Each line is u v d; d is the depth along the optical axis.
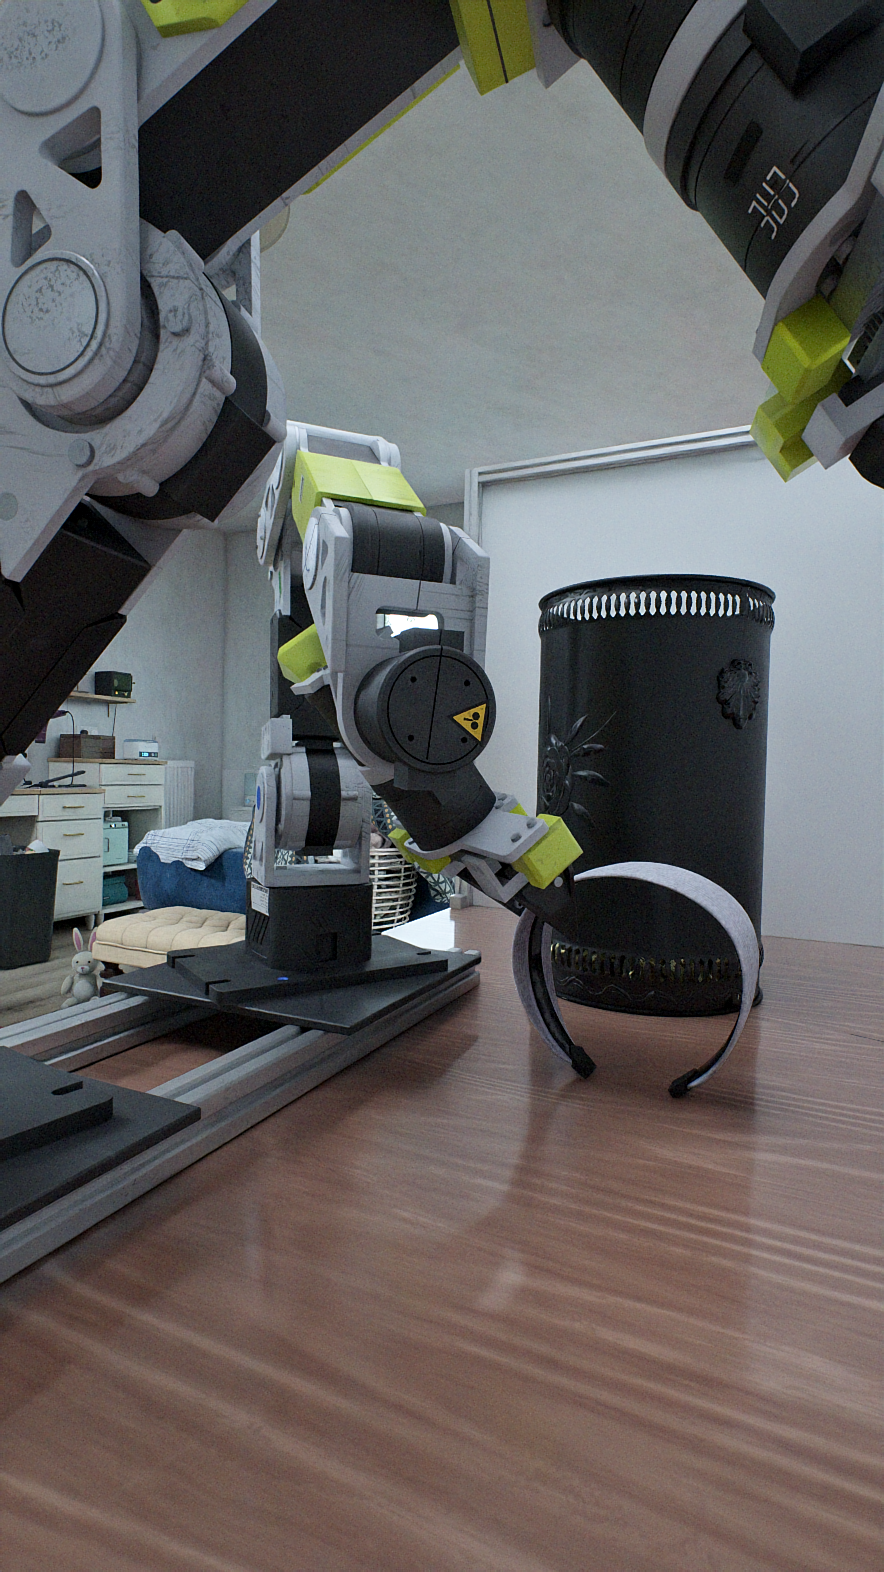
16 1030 0.457
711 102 0.190
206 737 5.546
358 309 2.864
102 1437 0.217
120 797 4.323
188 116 0.228
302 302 2.829
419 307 2.843
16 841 3.881
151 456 0.227
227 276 0.283
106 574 0.265
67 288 0.213
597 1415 0.228
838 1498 0.203
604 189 2.249
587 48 0.216
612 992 0.620
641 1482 0.207
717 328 2.931
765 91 0.183
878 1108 0.447
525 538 1.055
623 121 2.013
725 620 0.608
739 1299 0.280
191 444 0.233
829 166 0.179
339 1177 0.357
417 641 0.340
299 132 0.249
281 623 0.553
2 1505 0.196
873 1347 0.258
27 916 3.358
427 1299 0.276
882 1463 0.214
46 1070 0.360
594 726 0.628
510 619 1.065
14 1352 0.247
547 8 0.222
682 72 0.192
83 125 0.215
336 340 3.075
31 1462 0.208
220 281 0.284
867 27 0.173
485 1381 0.240
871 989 0.702
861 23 0.171
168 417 0.220
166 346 0.219
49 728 4.393
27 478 0.232
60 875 3.931
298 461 0.482
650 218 2.361
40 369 0.215
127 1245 0.303
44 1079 0.349
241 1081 0.394
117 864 4.431
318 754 0.560
